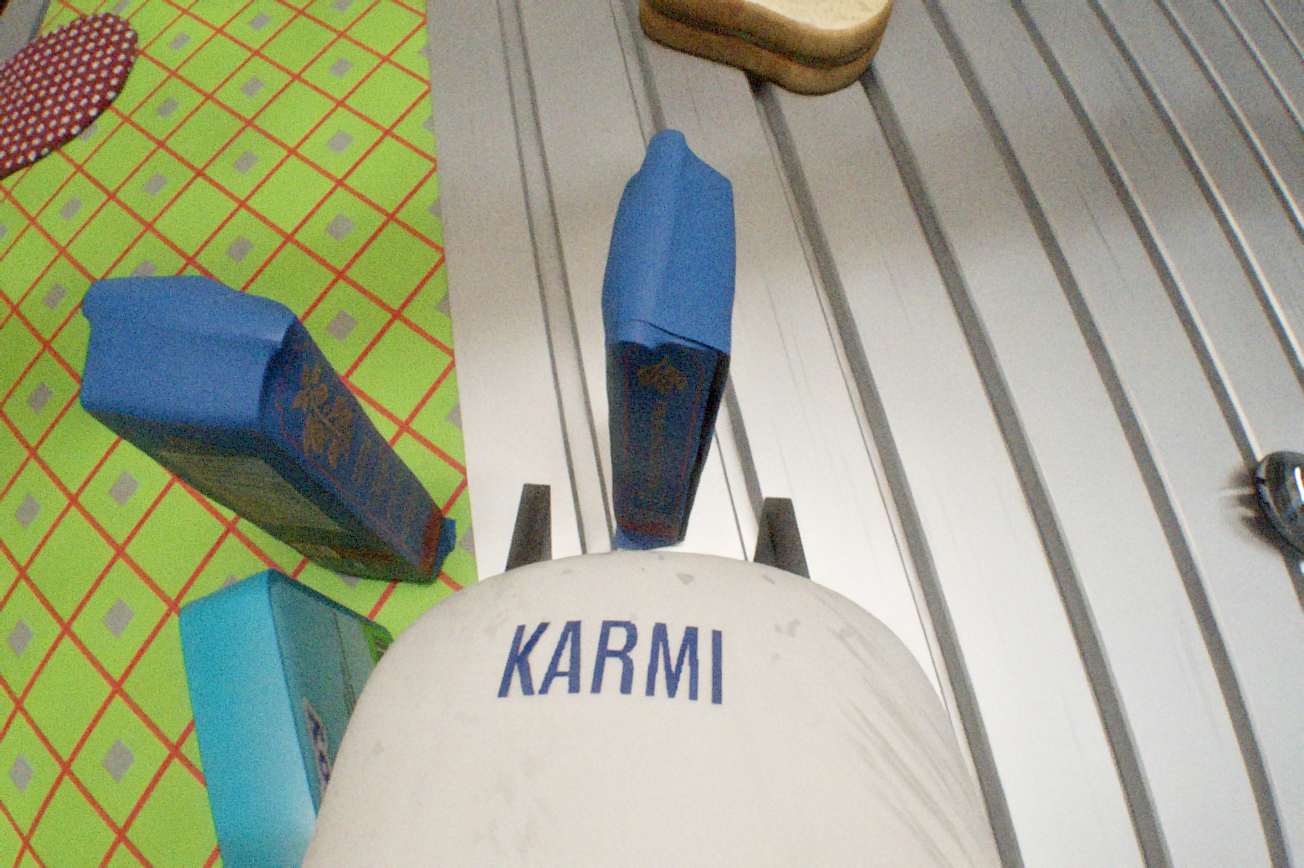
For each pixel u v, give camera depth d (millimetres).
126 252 232
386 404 219
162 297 99
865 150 272
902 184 267
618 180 257
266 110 258
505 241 245
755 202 258
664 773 53
